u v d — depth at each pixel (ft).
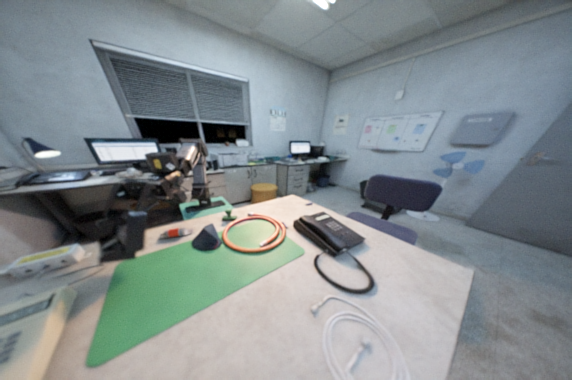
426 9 4.505
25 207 3.779
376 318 0.988
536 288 3.335
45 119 4.167
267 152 8.607
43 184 3.512
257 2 4.380
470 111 5.284
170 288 1.153
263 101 7.239
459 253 4.342
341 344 0.859
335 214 2.359
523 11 4.133
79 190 4.685
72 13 3.732
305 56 7.180
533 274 3.691
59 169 4.647
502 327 2.617
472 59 4.957
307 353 0.820
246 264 1.385
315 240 1.661
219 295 1.108
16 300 1.054
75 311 0.995
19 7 3.370
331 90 8.879
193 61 5.298
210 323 0.944
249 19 5.011
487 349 2.334
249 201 7.647
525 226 4.748
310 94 8.517
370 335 0.901
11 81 3.679
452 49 5.202
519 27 4.235
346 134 8.942
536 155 4.280
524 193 4.604
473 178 5.667
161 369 0.754
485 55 4.757
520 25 4.217
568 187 4.055
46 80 3.926
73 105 4.320
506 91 4.659
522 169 4.521
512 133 4.784
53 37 3.731
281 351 0.826
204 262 1.399
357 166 8.984
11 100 3.782
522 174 4.544
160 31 4.609
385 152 7.651
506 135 4.876
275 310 1.023
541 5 3.941
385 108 7.129
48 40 3.712
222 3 4.434
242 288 1.168
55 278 1.221
